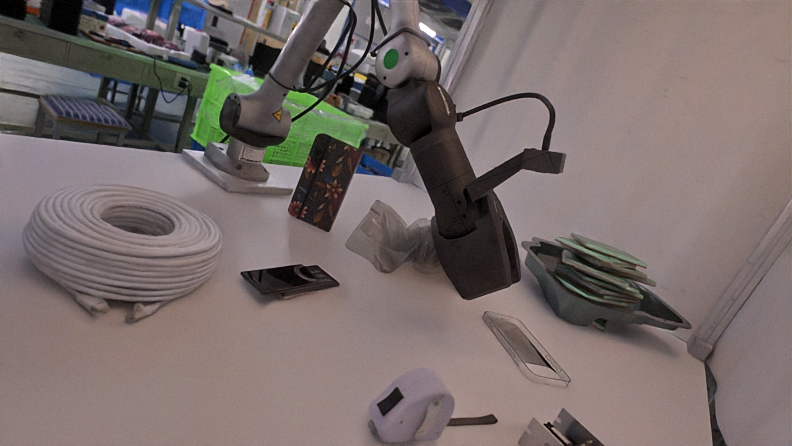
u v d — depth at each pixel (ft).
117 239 1.337
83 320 1.253
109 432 0.993
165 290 1.400
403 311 2.092
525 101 4.274
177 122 12.750
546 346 2.403
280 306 1.714
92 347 1.182
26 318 1.180
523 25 4.279
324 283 1.954
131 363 1.187
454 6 13.464
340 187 2.529
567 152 4.065
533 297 3.064
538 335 2.495
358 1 24.005
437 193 1.868
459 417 1.548
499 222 1.838
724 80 3.466
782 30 3.271
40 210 1.334
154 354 1.247
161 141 11.949
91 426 0.989
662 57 3.683
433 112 1.813
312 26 2.367
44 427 0.945
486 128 4.455
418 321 2.063
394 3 1.991
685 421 2.265
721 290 3.515
